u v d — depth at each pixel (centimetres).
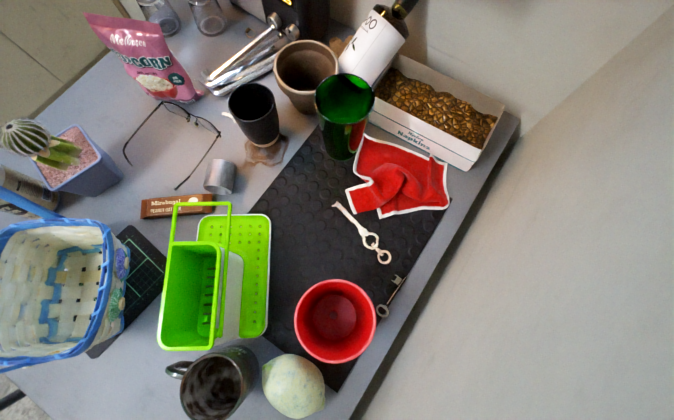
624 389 15.5
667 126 24.5
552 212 33.4
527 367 22.8
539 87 54.8
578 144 37.6
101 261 51.4
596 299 20.6
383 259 52.3
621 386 15.7
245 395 39.8
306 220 54.1
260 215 53.2
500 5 47.6
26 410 109.2
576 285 23.2
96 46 133.8
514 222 41.4
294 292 50.5
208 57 64.7
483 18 50.7
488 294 35.7
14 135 40.9
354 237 53.3
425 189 55.1
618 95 35.6
